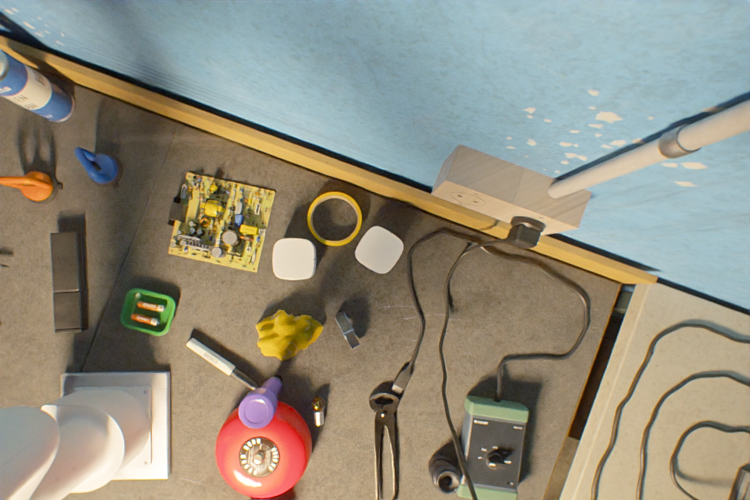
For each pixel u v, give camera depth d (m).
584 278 0.632
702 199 0.333
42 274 0.626
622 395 0.607
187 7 0.327
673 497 0.603
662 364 0.609
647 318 0.611
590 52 0.218
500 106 0.303
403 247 0.632
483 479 0.587
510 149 0.369
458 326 0.628
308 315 0.627
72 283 0.606
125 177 0.632
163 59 0.465
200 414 0.621
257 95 0.470
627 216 0.427
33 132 0.633
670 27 0.185
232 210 0.623
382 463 0.620
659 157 0.258
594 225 0.494
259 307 0.627
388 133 0.439
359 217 0.614
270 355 0.608
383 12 0.246
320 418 0.606
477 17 0.222
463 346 0.627
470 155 0.398
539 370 0.627
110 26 0.426
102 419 0.533
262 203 0.629
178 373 0.622
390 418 0.612
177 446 0.619
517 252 0.633
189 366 0.623
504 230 0.579
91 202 0.630
